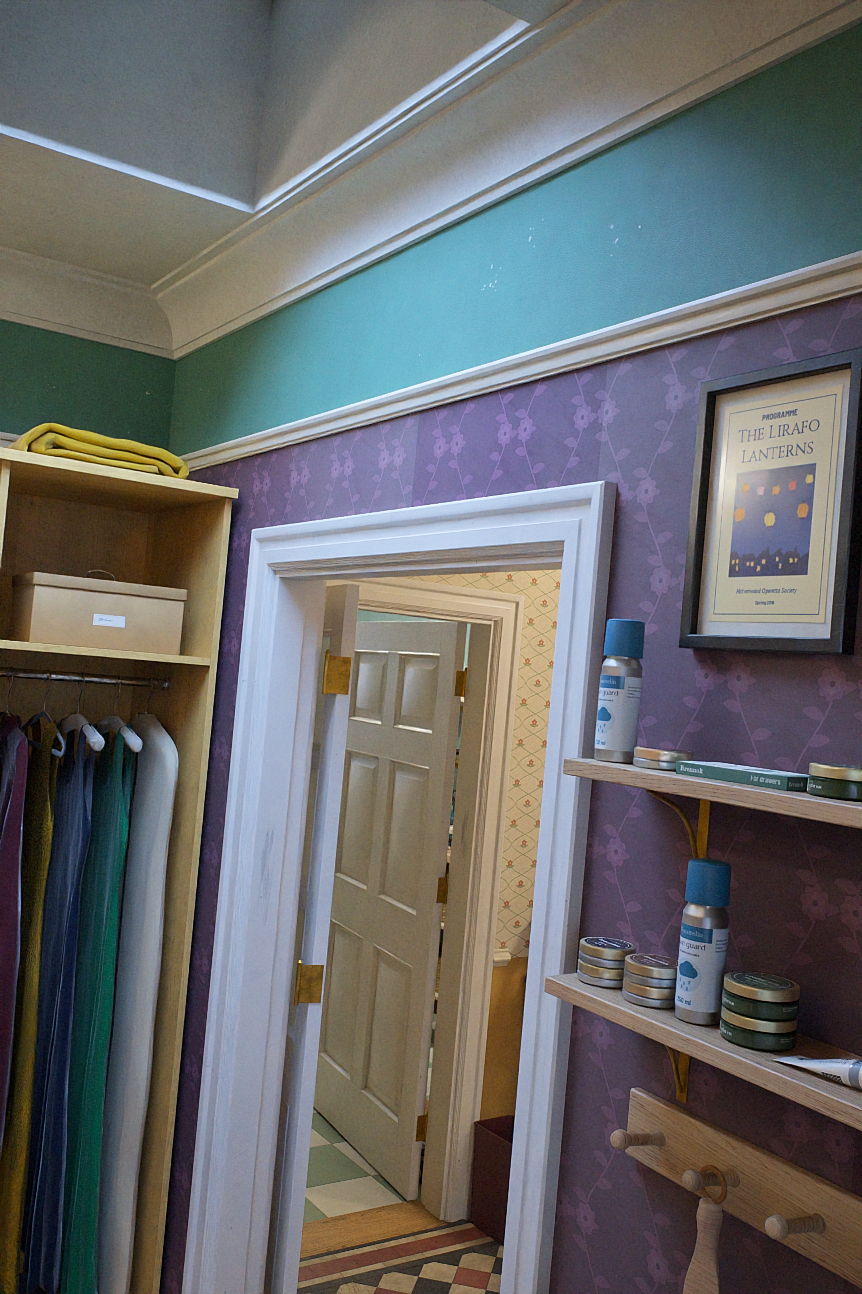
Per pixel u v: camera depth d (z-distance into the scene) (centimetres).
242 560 283.2
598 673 170.9
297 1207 273.4
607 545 171.2
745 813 146.2
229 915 266.5
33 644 260.3
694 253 162.7
